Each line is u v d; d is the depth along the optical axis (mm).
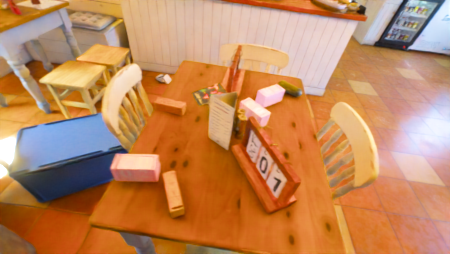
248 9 2024
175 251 1235
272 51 1334
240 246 591
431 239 1447
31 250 864
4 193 1376
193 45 2332
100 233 1263
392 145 2084
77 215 1322
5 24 1420
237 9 2034
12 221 1265
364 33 3964
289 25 2083
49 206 1345
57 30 2224
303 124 994
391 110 2527
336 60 2273
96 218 604
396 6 3556
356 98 2639
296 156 848
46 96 2080
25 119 1842
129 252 1208
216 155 811
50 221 1284
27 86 1686
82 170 1337
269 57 1358
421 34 3813
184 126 904
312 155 860
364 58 3579
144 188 684
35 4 1721
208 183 721
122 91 968
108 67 1837
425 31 3774
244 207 673
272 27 2113
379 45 3998
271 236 618
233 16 2082
